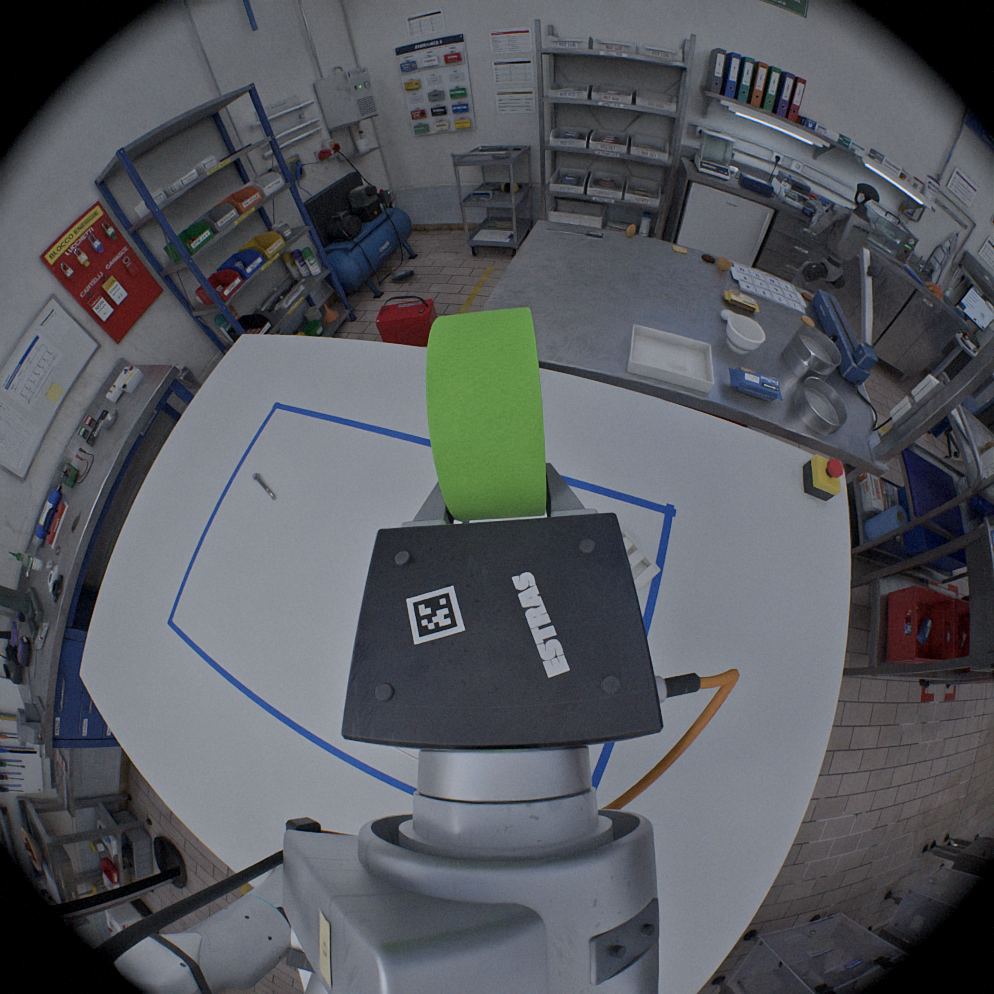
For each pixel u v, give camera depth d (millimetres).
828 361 667
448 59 1163
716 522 564
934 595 752
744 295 817
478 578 125
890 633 837
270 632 540
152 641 533
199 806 383
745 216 1393
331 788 426
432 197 2383
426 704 96
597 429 655
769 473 591
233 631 542
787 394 691
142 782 976
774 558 526
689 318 806
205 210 1040
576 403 682
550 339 790
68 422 768
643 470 614
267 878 301
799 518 549
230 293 1216
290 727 469
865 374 643
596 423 660
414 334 1906
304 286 1712
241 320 1523
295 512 634
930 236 838
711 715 109
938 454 1439
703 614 505
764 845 316
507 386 138
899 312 1257
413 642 110
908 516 1070
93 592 955
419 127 1728
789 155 1121
